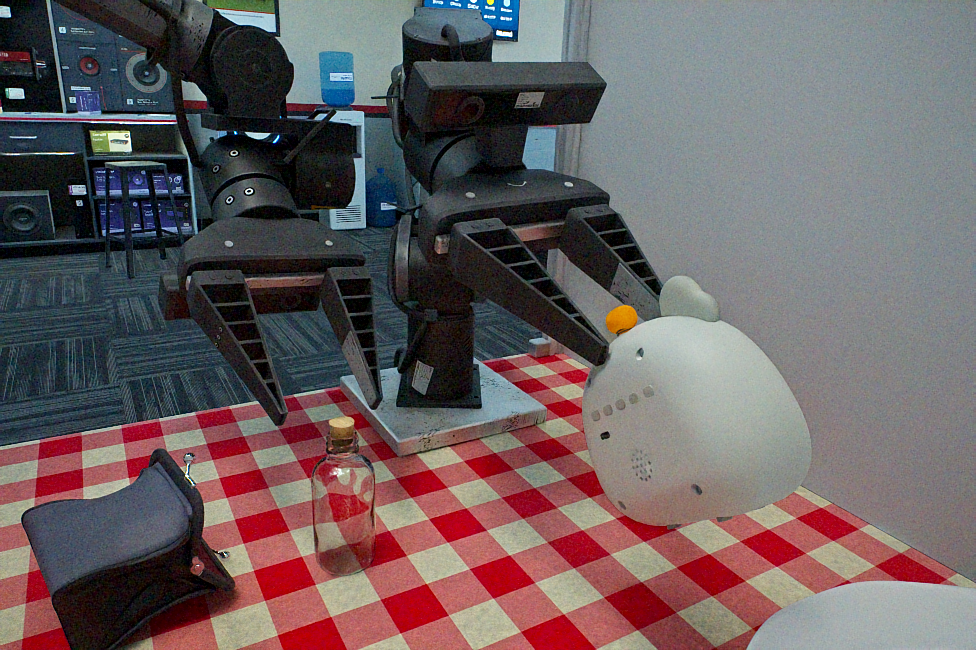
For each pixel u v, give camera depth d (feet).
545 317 1.157
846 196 1.618
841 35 1.579
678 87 2.023
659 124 2.108
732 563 1.509
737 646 1.278
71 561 1.146
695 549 1.552
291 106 18.098
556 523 1.626
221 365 9.348
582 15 2.318
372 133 19.426
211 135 17.325
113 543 1.185
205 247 1.476
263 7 17.049
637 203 2.238
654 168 2.151
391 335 10.763
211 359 9.539
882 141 1.529
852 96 1.575
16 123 13.611
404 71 1.464
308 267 1.622
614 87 2.262
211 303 1.410
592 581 1.435
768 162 1.790
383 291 13.120
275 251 1.557
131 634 1.208
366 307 1.653
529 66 1.344
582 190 1.424
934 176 1.445
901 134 1.492
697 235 2.033
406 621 1.306
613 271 1.300
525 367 2.559
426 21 1.453
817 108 1.653
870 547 1.584
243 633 1.262
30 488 1.682
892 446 1.598
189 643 1.235
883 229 1.552
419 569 1.450
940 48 1.404
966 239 1.407
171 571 1.231
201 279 1.434
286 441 1.954
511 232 1.270
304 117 18.350
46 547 1.175
